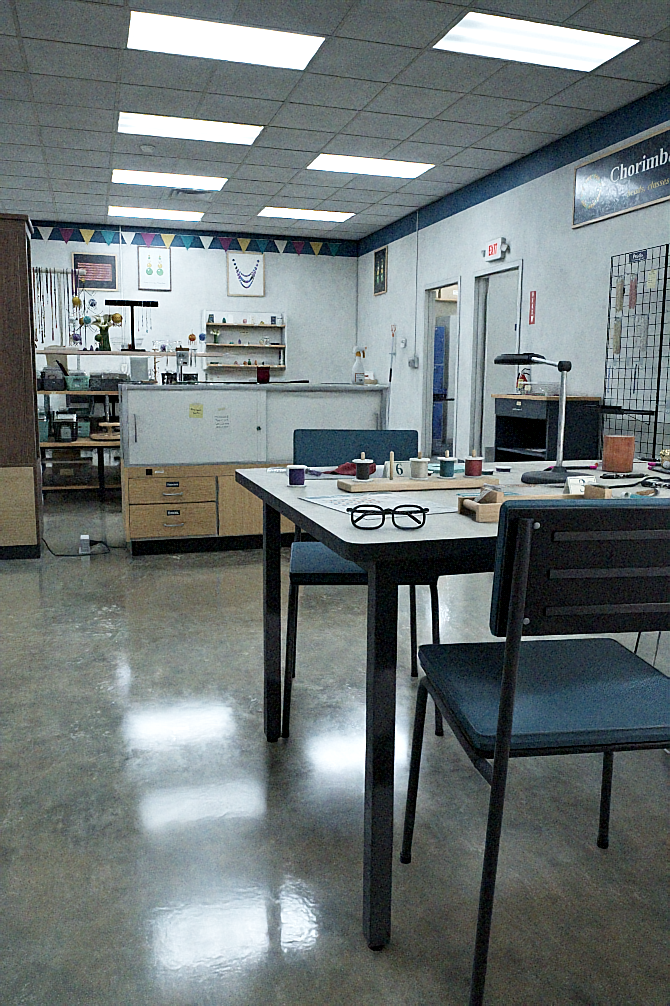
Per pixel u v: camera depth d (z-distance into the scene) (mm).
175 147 7106
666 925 1424
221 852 1637
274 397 4436
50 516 5554
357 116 6216
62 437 5781
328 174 8011
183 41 4862
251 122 6398
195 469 4339
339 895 1503
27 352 4095
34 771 1964
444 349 12006
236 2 4335
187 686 2520
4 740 2129
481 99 5814
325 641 2967
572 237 6607
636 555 1081
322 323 11836
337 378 12032
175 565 4143
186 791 1878
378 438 2504
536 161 7086
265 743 2132
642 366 5640
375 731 1287
